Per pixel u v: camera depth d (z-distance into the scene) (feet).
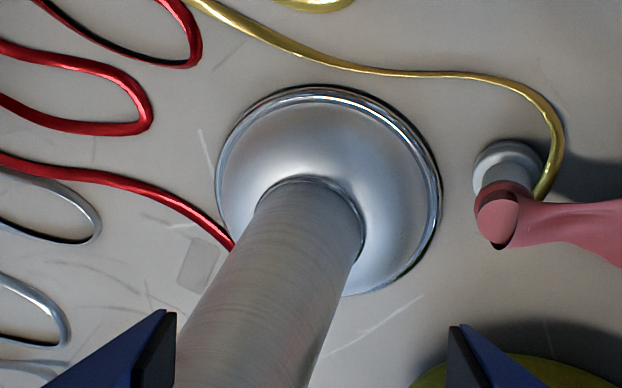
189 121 1.109
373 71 1.013
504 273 1.095
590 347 1.110
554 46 0.965
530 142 1.016
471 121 1.022
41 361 1.340
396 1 0.984
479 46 0.983
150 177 1.158
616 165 1.005
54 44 1.108
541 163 1.013
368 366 1.203
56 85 1.133
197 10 1.044
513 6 0.957
